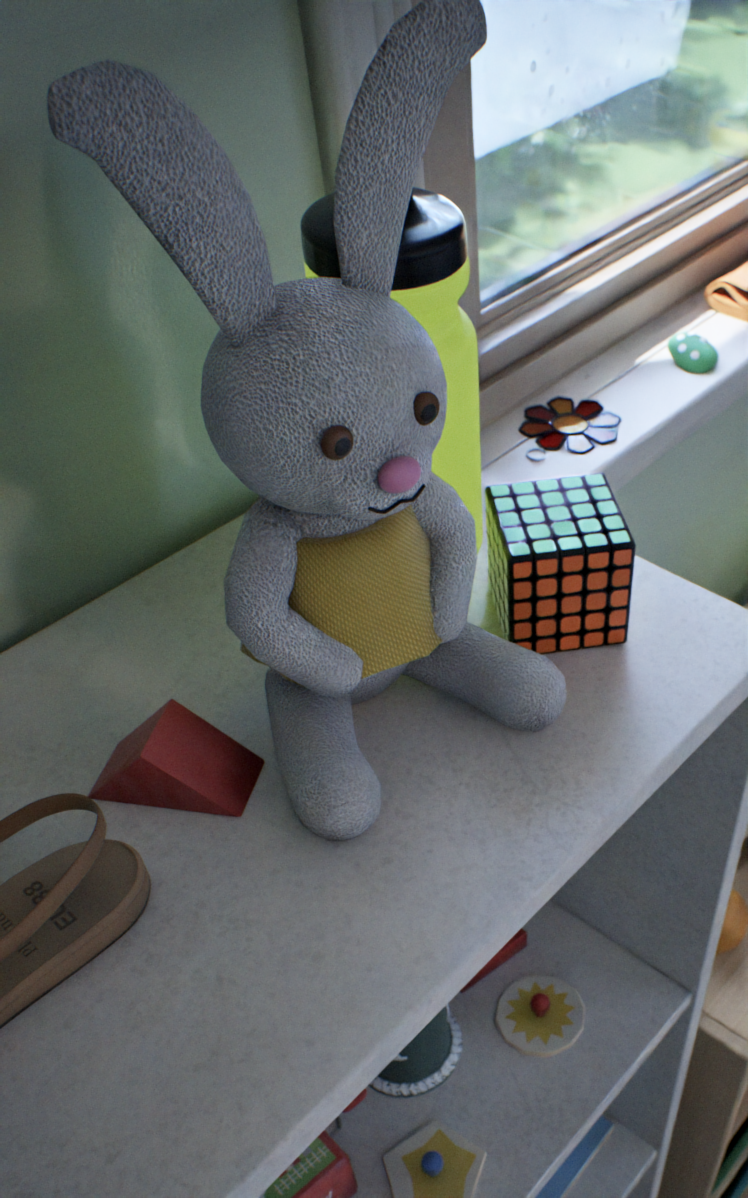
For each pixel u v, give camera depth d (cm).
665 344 93.5
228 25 50.0
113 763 47.7
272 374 35.6
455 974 42.3
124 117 29.4
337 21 52.1
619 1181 102.6
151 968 42.0
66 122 28.5
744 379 92.9
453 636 47.3
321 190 57.9
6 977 40.1
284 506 39.6
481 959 43.5
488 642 49.5
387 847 46.1
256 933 43.2
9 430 50.6
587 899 83.5
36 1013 40.7
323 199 45.5
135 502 57.9
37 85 45.0
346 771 44.1
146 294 52.8
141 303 52.8
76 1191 36.4
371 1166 72.6
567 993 80.8
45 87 45.2
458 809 47.6
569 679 53.2
